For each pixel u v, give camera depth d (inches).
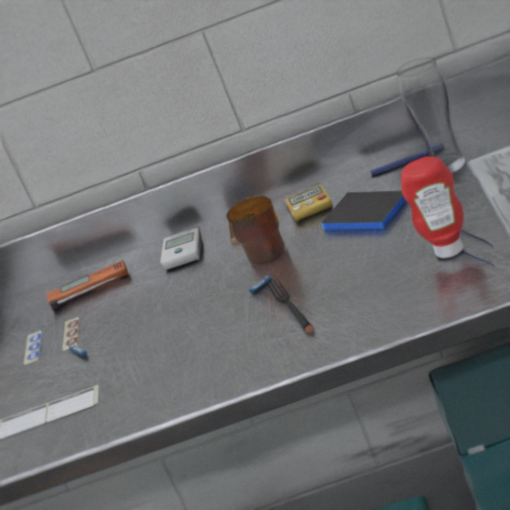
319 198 90.50
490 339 104.26
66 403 80.72
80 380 82.66
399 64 93.16
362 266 82.43
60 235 95.00
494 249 78.68
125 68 91.52
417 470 104.03
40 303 93.91
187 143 94.46
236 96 93.17
